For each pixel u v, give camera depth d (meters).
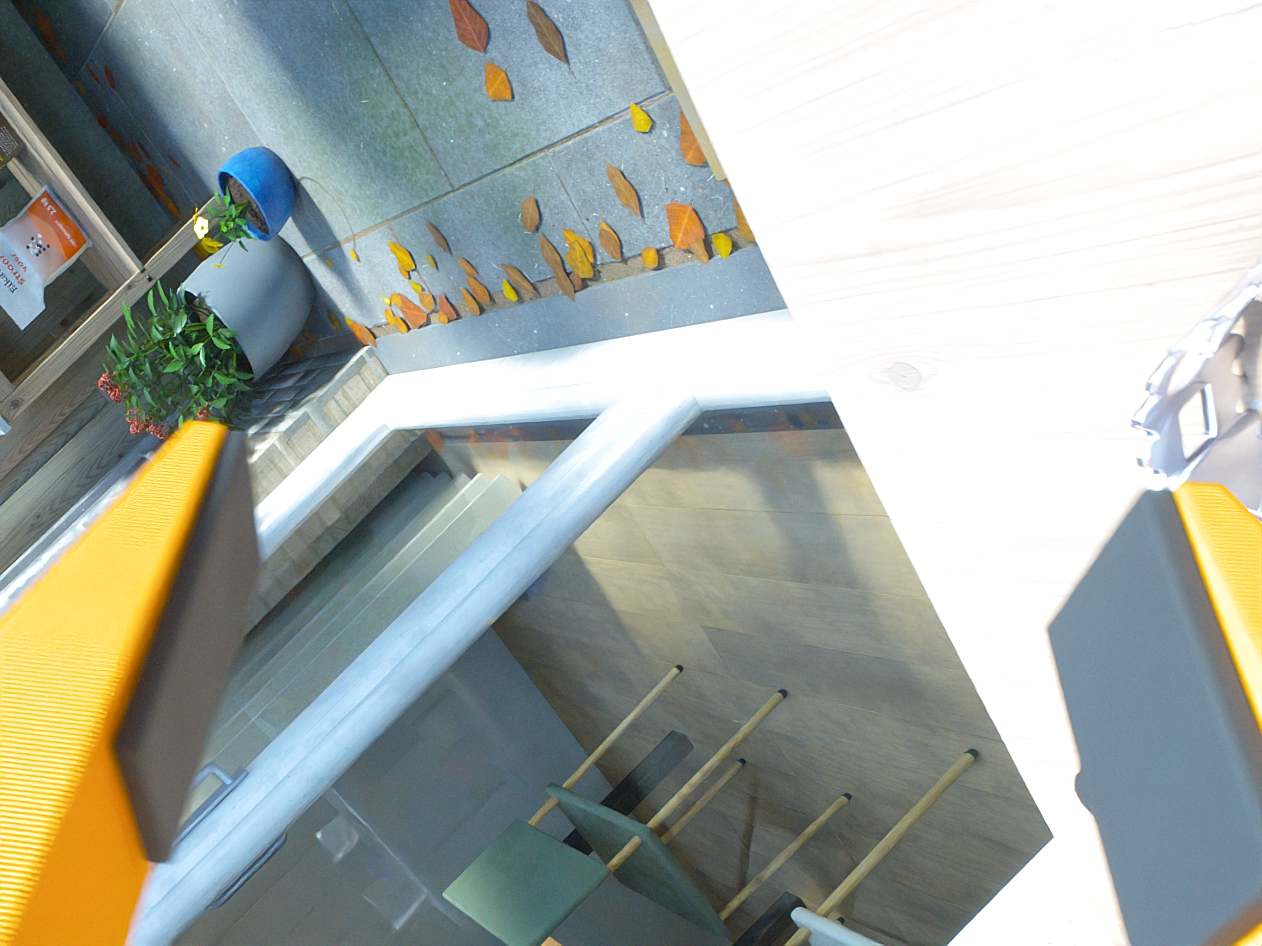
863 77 0.292
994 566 0.388
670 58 1.489
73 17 2.773
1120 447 0.318
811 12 0.290
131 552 0.078
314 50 2.104
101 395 3.349
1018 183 0.283
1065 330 0.303
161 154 2.965
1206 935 0.067
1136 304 0.284
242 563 0.090
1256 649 0.069
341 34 2.007
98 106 3.051
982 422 0.345
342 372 2.839
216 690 0.087
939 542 0.399
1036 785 0.470
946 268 0.314
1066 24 0.251
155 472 0.084
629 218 1.792
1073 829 0.476
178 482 0.083
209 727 0.086
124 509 0.081
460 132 1.952
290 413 2.904
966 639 0.429
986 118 0.277
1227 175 0.250
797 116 0.314
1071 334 0.303
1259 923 0.065
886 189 0.310
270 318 2.761
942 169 0.294
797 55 0.301
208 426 0.087
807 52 0.298
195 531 0.081
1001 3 0.257
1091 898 0.508
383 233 2.393
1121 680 0.079
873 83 0.291
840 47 0.291
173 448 0.085
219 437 0.087
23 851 0.062
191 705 0.080
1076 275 0.290
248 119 2.478
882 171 0.307
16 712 0.068
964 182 0.293
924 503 0.389
